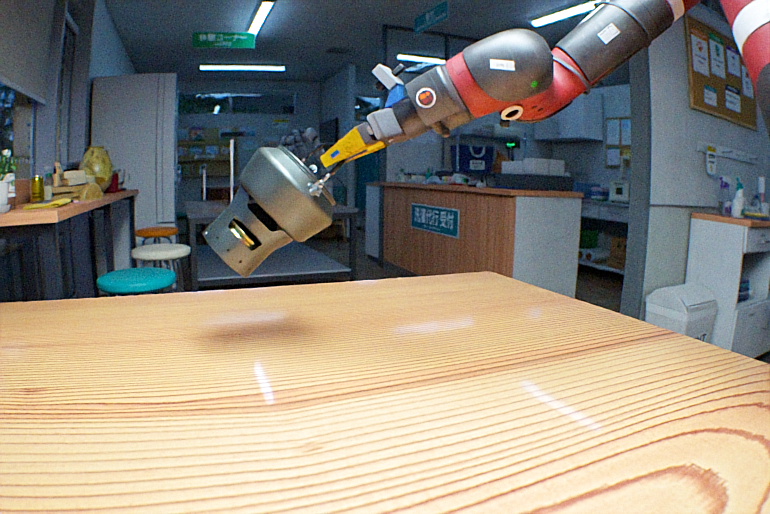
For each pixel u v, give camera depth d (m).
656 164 2.124
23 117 3.202
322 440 0.482
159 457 0.423
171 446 0.446
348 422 0.522
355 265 3.956
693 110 2.198
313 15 4.550
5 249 2.333
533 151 5.781
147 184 3.638
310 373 0.656
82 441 0.428
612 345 0.753
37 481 0.345
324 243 7.107
